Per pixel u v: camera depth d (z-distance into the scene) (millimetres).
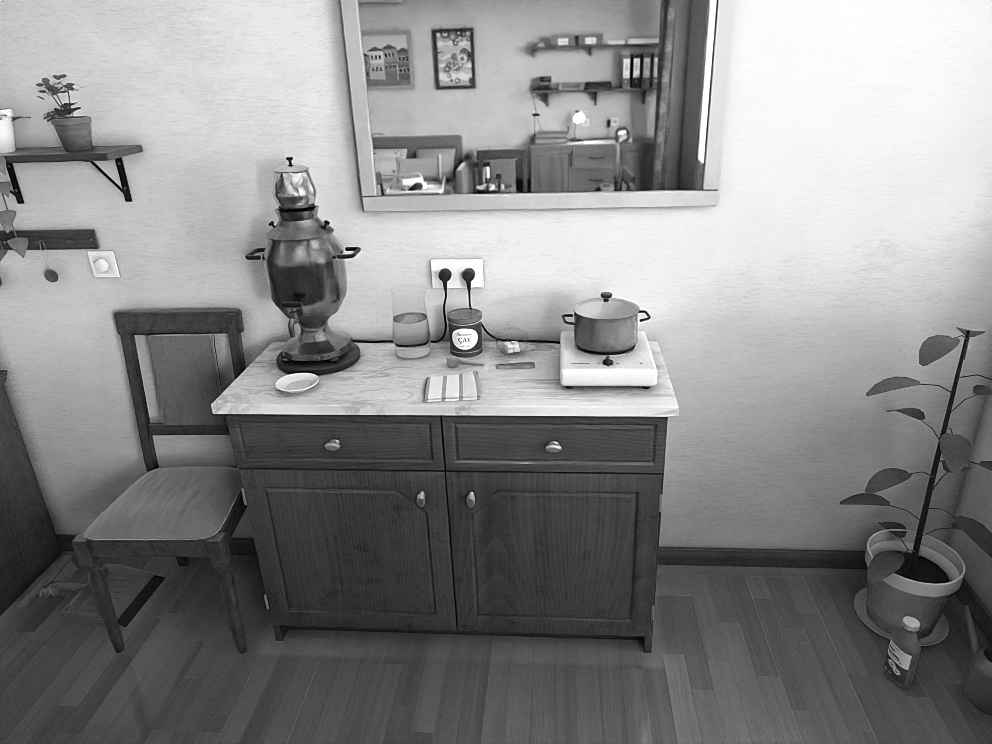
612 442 1844
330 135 2012
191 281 2224
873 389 1962
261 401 1870
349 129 2001
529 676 2088
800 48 1836
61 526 2664
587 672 2095
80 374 2390
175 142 2052
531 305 2174
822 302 2103
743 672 2077
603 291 2139
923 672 2056
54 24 1946
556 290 2148
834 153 1933
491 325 2210
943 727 1891
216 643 2246
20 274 2257
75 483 2578
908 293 2073
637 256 2088
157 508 2085
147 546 2045
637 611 2066
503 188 2020
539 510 1946
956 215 1975
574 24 1837
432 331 2233
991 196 1948
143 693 2077
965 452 1811
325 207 2097
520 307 2179
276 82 1965
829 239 2027
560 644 2197
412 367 2040
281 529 2038
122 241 2187
